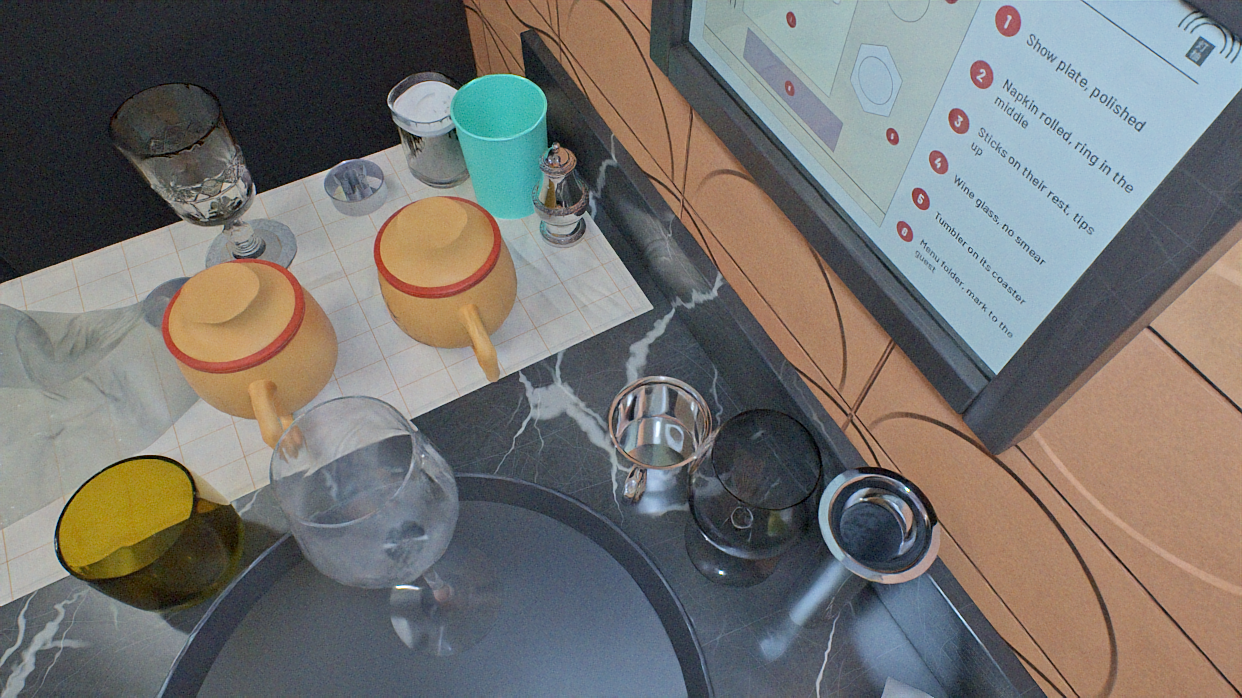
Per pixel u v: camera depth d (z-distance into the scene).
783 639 0.499
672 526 0.537
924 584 0.450
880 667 0.491
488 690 0.476
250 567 0.495
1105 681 0.367
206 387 0.509
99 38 0.713
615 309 0.630
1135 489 0.302
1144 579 0.318
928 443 0.414
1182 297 0.251
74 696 0.476
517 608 0.501
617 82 0.582
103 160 0.801
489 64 0.885
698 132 0.500
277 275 0.525
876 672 0.490
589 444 0.568
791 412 0.513
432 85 0.668
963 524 0.417
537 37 0.685
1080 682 0.385
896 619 0.502
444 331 0.555
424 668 0.482
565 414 0.581
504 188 0.640
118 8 0.702
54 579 0.510
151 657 0.488
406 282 0.527
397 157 0.714
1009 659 0.419
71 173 0.795
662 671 0.483
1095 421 0.305
